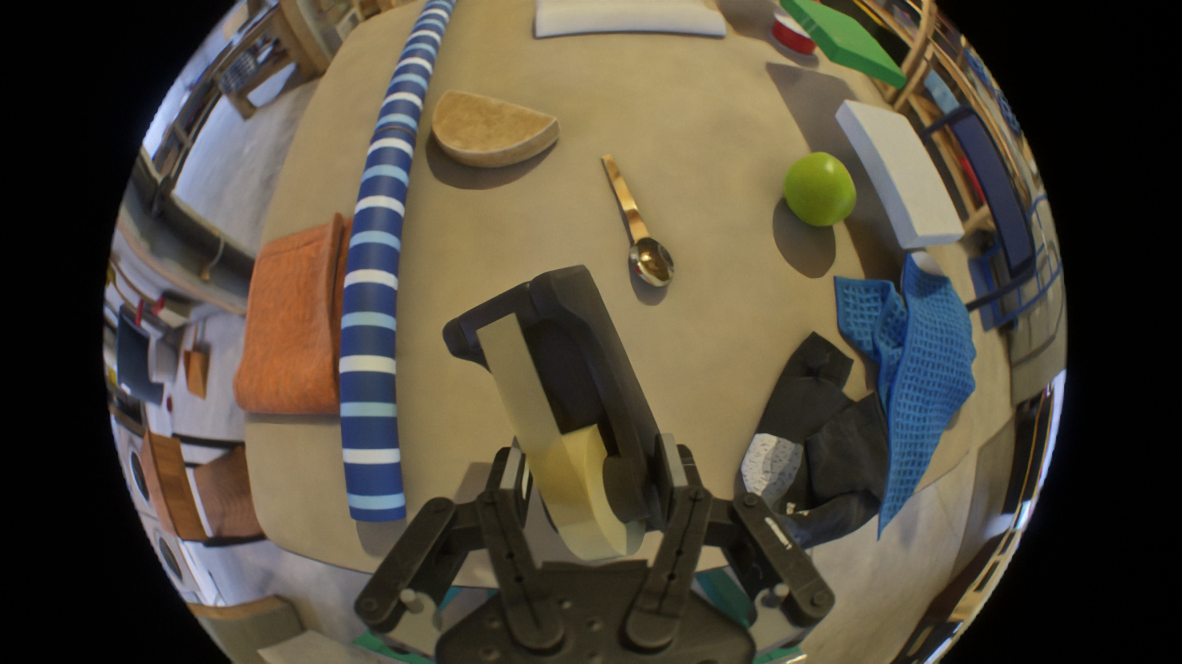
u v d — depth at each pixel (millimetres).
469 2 426
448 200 334
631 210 320
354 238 279
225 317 1087
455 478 281
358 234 279
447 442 287
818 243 316
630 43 381
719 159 337
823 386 269
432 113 362
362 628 832
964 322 270
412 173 344
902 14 593
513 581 88
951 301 268
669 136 344
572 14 377
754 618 82
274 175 1231
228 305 936
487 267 318
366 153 355
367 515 231
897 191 250
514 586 86
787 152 340
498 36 393
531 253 319
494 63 378
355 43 425
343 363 257
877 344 275
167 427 975
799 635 73
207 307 1000
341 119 373
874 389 285
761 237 318
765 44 387
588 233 322
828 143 345
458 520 120
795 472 254
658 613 75
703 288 309
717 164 336
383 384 265
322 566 883
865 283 299
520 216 327
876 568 828
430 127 357
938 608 569
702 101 356
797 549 94
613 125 348
